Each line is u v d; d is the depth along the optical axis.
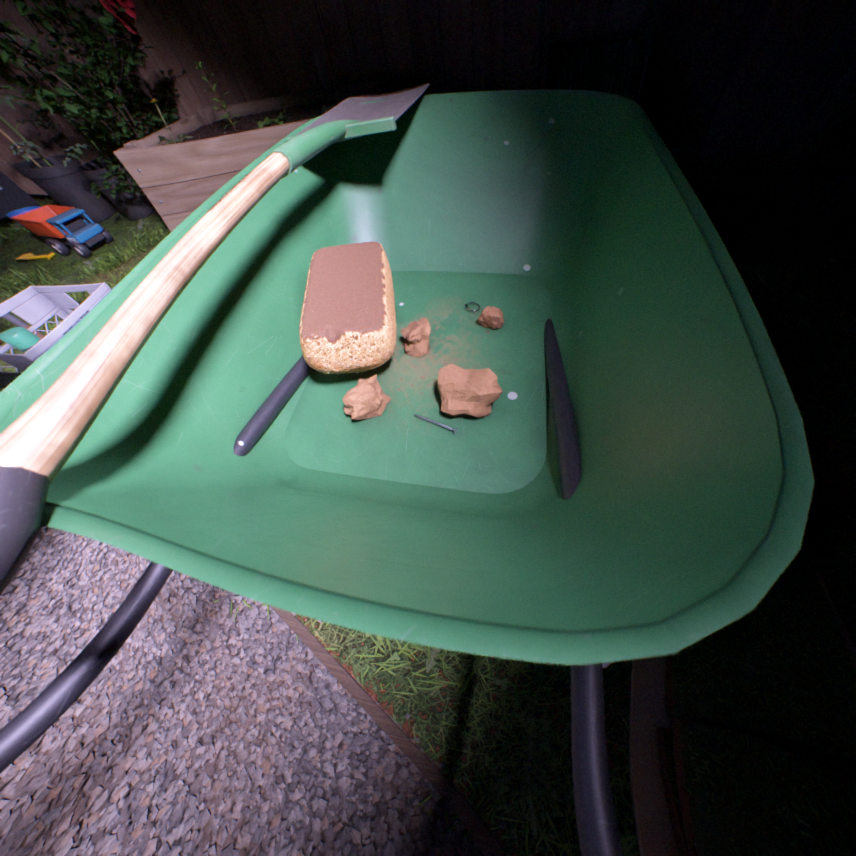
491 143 0.611
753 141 1.489
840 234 1.191
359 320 0.457
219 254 0.448
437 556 0.237
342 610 0.155
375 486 0.441
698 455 0.235
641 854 0.441
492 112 0.598
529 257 0.632
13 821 0.555
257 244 0.503
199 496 0.302
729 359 0.228
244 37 1.512
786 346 0.920
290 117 1.487
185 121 1.619
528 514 0.386
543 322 0.568
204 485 0.346
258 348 0.500
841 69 1.322
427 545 0.261
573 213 0.589
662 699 0.531
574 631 0.145
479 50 1.417
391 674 0.624
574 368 0.480
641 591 0.168
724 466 0.207
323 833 0.492
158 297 0.266
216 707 0.601
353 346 0.463
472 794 0.502
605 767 0.216
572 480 0.381
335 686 0.614
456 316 0.592
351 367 0.492
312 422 0.512
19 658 0.683
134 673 0.642
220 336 0.449
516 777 0.508
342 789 0.520
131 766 0.563
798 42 1.281
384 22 1.391
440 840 0.476
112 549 0.801
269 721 0.585
